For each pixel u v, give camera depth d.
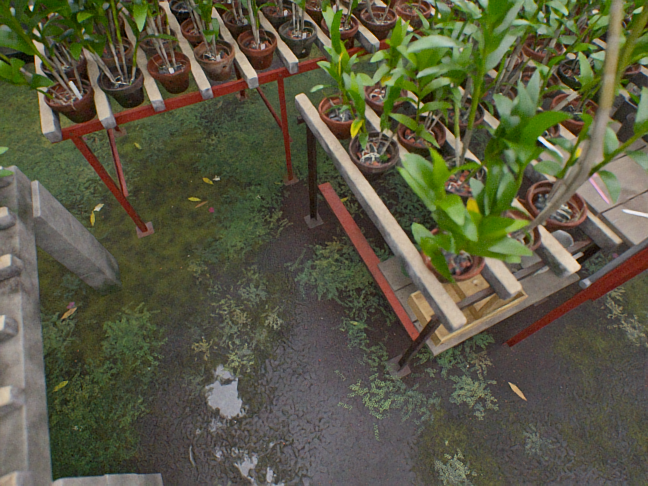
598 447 1.495
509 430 1.527
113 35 1.541
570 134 1.335
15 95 2.695
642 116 0.846
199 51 1.598
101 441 1.501
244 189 2.223
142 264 1.945
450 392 1.606
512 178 0.824
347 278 1.896
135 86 1.449
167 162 2.342
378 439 1.505
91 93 1.423
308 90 2.713
